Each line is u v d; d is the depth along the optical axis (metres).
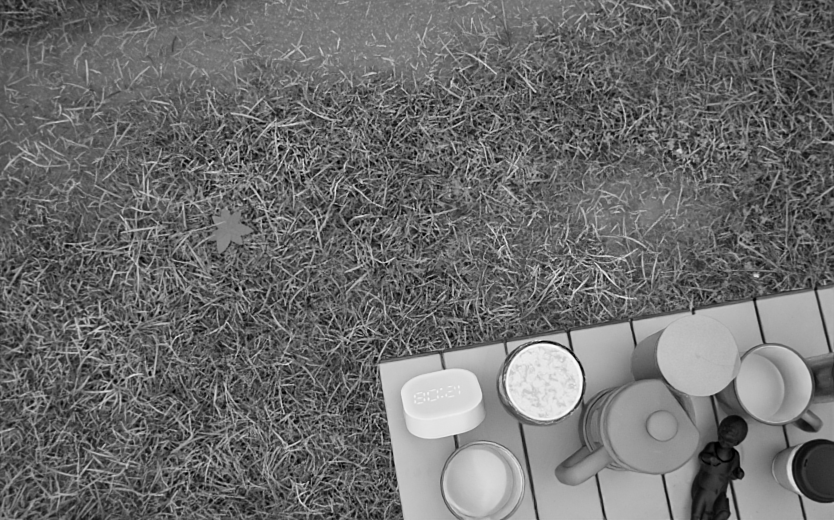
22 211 1.898
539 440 1.158
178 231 1.896
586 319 1.893
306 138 1.941
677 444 0.990
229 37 1.973
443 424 1.080
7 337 1.854
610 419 0.995
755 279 1.917
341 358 1.864
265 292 1.873
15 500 1.792
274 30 1.978
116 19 1.967
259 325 1.865
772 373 1.177
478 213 1.924
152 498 1.809
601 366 1.176
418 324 1.881
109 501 1.805
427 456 1.151
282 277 1.890
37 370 1.840
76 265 1.882
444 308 1.888
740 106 1.980
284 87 1.946
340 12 1.990
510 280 1.893
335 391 1.846
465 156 1.944
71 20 1.961
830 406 1.175
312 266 1.889
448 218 1.920
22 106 1.935
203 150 1.931
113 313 1.859
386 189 1.912
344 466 1.829
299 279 1.882
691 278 1.913
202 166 1.918
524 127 1.958
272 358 1.861
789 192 1.934
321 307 1.882
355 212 1.917
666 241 1.918
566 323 1.872
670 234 1.927
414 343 1.875
